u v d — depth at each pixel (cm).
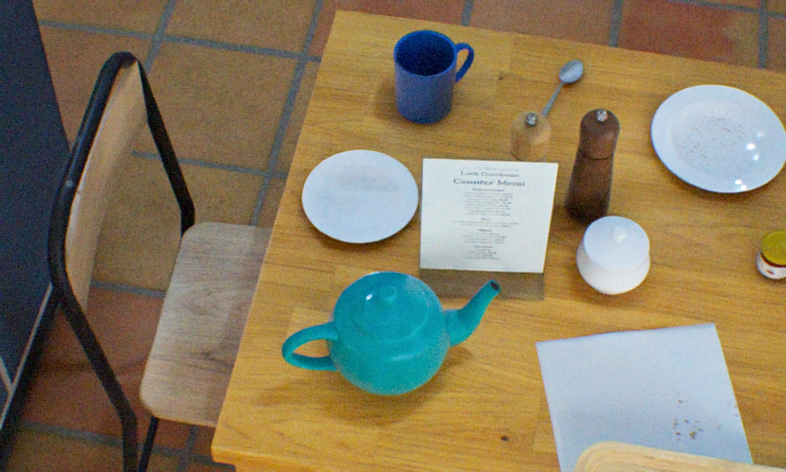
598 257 179.6
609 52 208.4
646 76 205.8
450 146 198.6
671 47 309.6
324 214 190.4
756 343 180.6
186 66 306.8
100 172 196.6
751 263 187.5
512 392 176.9
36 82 241.9
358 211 192.0
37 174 249.1
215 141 295.2
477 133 199.9
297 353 173.8
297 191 194.4
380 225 189.5
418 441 173.2
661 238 189.8
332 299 184.7
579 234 190.3
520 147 179.7
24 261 249.1
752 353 179.8
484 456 172.0
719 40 310.8
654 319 182.8
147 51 309.4
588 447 166.7
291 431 174.0
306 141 199.2
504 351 180.2
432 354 169.8
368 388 171.1
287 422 174.7
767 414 174.9
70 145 295.1
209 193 287.7
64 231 180.6
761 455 171.7
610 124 179.1
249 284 220.4
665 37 311.2
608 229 181.4
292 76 305.2
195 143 294.9
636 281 181.2
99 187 197.1
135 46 310.2
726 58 307.8
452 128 200.4
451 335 174.5
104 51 309.5
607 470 166.2
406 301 169.0
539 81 205.3
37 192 250.4
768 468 164.8
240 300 218.8
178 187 222.6
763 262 184.6
